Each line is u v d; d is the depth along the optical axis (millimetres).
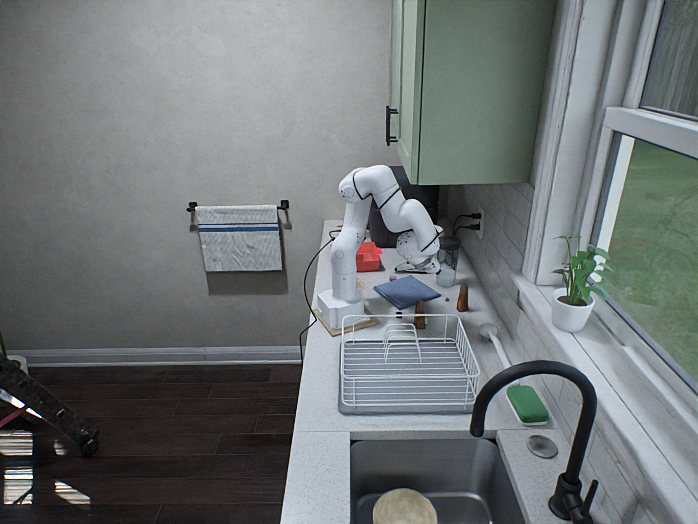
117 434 2312
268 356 2779
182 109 2183
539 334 1237
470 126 1222
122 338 2750
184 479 2064
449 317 1541
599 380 905
